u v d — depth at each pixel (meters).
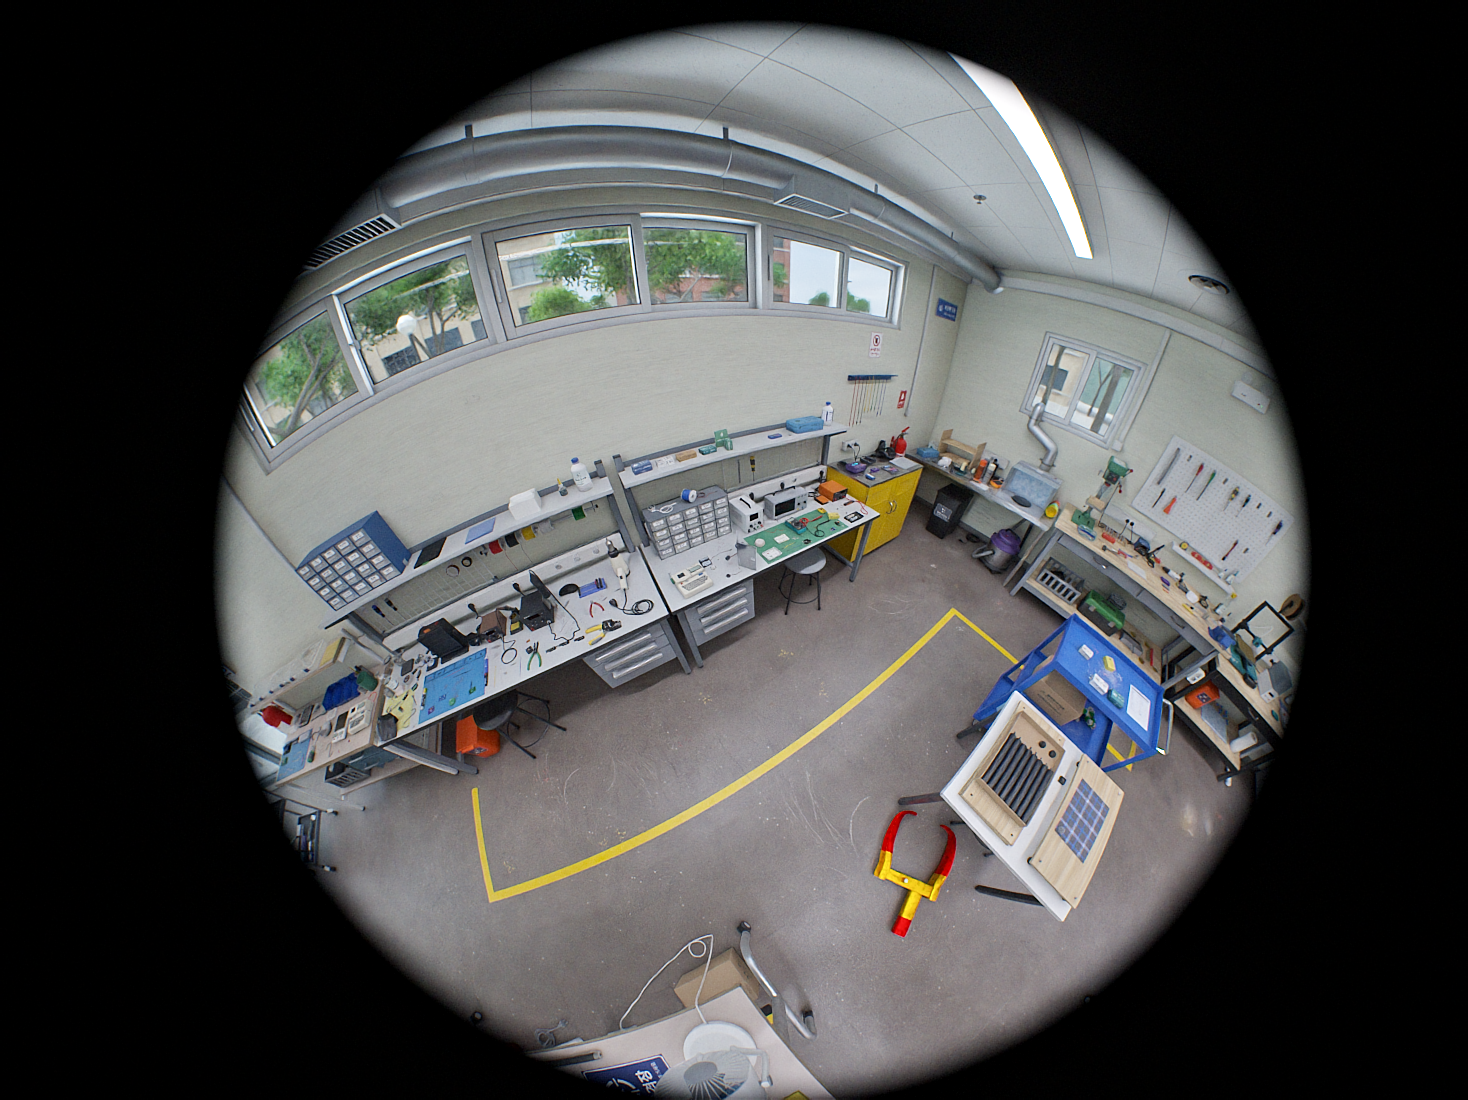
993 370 2.099
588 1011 0.423
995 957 0.547
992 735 0.982
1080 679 0.904
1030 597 2.290
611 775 1.386
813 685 1.832
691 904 0.921
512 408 0.967
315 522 0.555
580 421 1.181
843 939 0.780
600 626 1.290
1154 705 0.711
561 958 0.607
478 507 1.094
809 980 0.639
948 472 2.491
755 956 0.739
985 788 0.802
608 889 0.929
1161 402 1.012
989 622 2.120
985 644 1.969
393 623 1.018
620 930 0.782
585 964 0.613
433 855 0.787
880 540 2.709
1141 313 0.830
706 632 1.642
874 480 2.097
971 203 0.762
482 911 0.663
